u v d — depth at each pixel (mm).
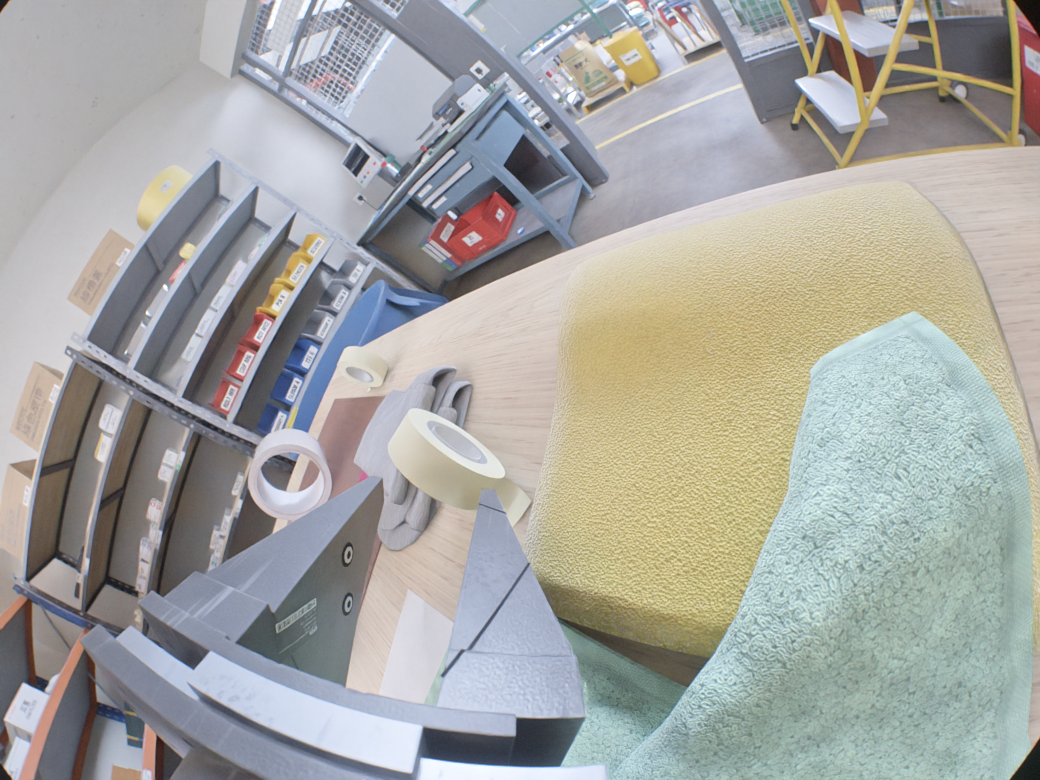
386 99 1598
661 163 1553
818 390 63
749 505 74
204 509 1366
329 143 1936
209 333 1165
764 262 93
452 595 151
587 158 1767
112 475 860
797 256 85
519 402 184
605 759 65
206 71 1145
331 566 81
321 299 1789
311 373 1517
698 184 1281
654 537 89
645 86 2251
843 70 606
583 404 131
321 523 89
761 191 125
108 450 786
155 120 993
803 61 733
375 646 171
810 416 62
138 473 1109
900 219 58
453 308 315
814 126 779
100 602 751
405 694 135
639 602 81
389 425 256
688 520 84
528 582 76
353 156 1849
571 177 1775
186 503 1295
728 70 1491
